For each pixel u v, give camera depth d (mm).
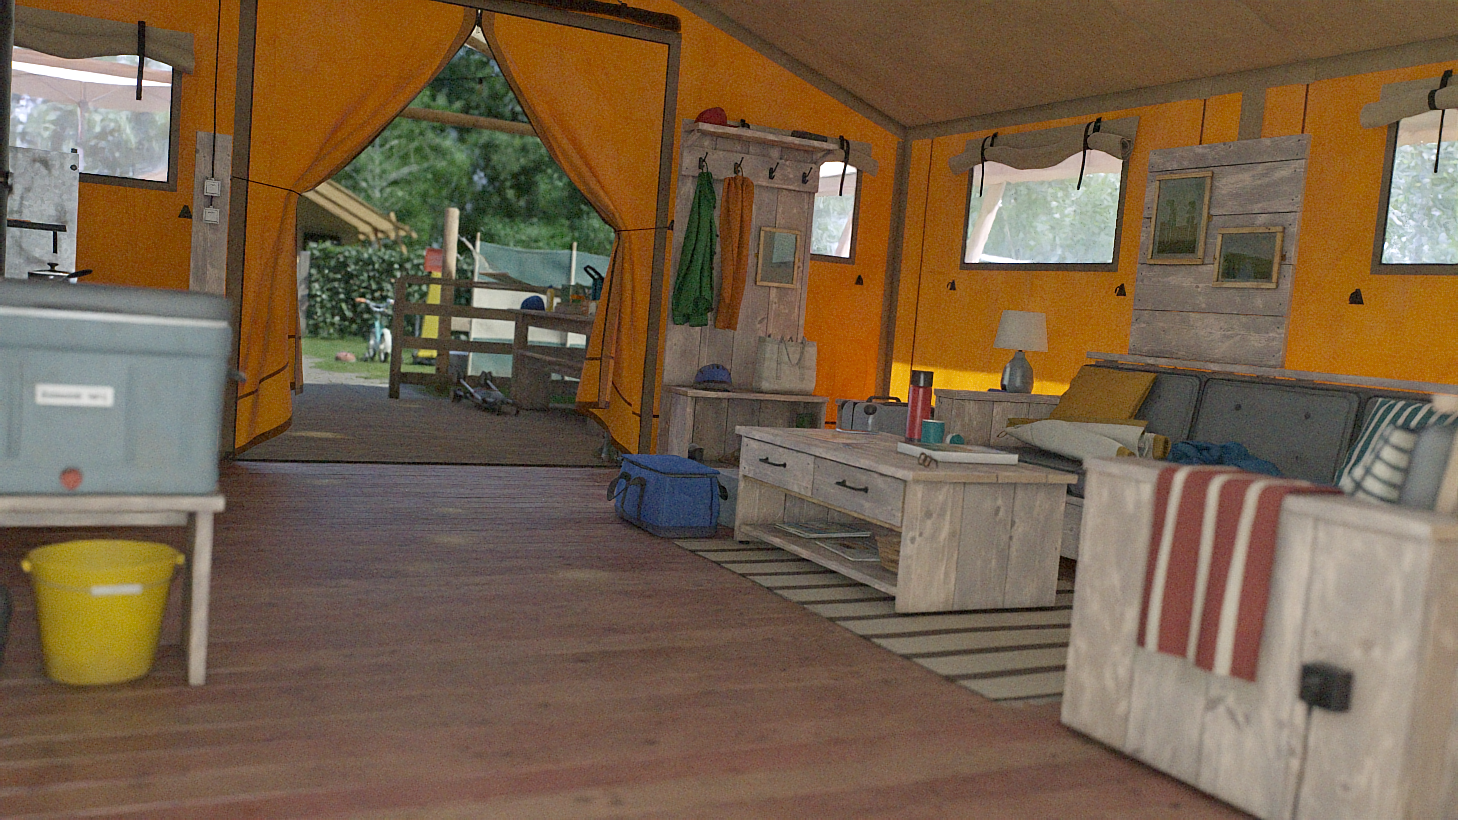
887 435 4748
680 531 4679
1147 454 4547
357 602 3356
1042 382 6015
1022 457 4846
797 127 6803
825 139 6603
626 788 2222
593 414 6664
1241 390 4621
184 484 2518
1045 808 2290
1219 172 4929
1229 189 4882
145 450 2478
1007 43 5520
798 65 6763
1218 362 4898
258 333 5728
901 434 5251
